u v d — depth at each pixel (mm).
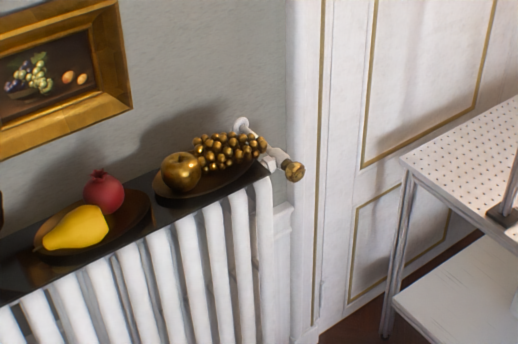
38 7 879
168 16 1049
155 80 1101
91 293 1068
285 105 1343
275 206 1506
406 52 1516
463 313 1785
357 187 1689
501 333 1728
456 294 1839
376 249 1947
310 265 1698
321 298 1861
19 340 937
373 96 1535
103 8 911
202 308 1181
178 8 1053
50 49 923
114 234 982
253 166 1122
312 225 1602
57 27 898
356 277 1973
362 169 1658
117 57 981
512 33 1776
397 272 1771
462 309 1796
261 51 1220
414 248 2113
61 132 994
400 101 1608
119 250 987
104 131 1090
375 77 1500
